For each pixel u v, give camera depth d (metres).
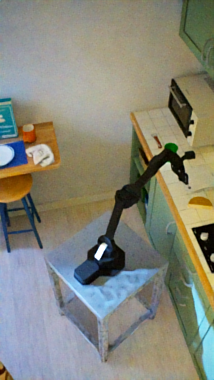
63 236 3.083
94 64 2.335
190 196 2.173
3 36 2.063
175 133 2.525
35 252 2.985
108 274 2.002
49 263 2.068
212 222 2.053
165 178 2.263
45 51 2.193
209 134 2.354
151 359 2.445
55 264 2.051
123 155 2.993
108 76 2.424
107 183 3.196
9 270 2.880
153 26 2.228
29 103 2.436
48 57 2.226
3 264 2.914
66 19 2.076
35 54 2.192
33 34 2.097
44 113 2.523
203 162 2.349
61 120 2.600
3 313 2.655
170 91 2.570
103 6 2.068
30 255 2.967
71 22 2.096
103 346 2.169
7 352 2.474
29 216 2.727
